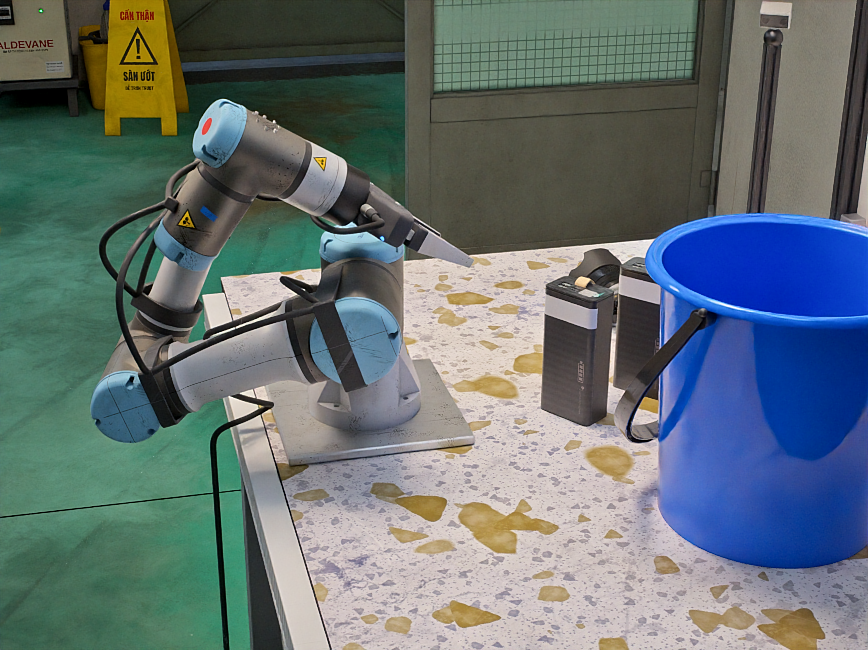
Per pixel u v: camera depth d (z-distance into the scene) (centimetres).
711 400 126.9
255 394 164.0
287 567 131.6
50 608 263.5
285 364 139.5
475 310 186.4
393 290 143.5
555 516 139.5
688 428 130.5
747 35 394.2
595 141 410.4
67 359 362.4
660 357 125.1
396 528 137.3
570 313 153.0
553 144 407.7
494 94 397.9
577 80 403.8
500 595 127.2
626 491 144.0
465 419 158.2
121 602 265.3
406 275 197.5
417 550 133.8
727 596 127.2
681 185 422.7
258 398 162.6
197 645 253.4
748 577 130.0
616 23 399.7
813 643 121.0
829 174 355.9
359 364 137.7
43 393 344.7
